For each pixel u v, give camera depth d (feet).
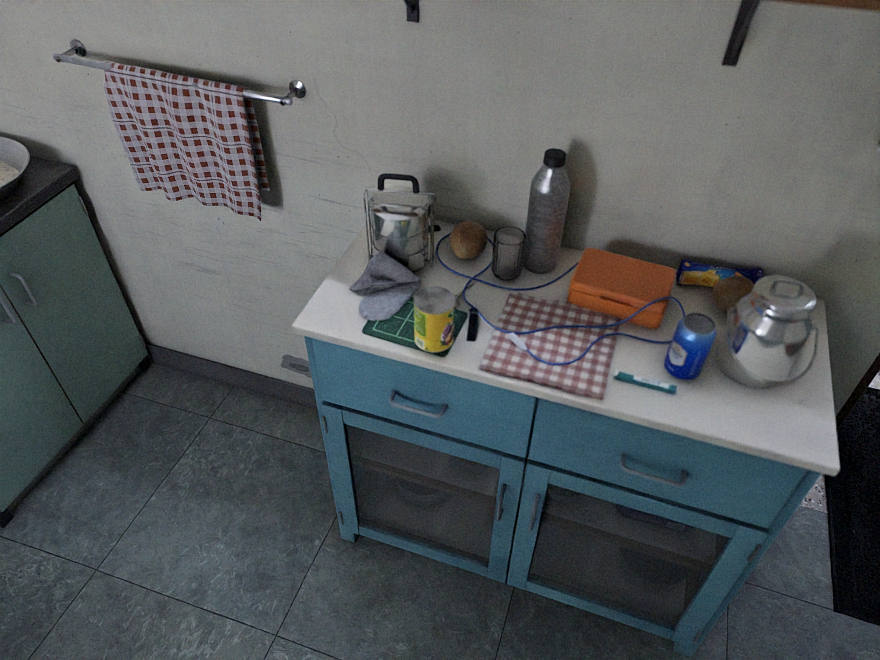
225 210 6.005
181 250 6.578
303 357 7.104
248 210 5.536
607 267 4.512
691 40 3.850
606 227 4.838
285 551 6.427
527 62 4.233
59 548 6.442
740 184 4.312
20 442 6.420
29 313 6.156
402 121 4.806
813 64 3.738
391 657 5.763
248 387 7.777
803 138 4.008
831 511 6.777
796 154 4.081
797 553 6.486
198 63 5.054
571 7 3.938
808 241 4.422
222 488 6.904
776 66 3.801
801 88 3.835
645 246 4.839
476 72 4.384
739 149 4.168
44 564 6.331
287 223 5.860
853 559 6.427
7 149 6.122
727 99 3.997
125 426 7.448
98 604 6.070
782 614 6.075
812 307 3.706
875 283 4.470
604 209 4.746
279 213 5.811
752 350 3.883
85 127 5.887
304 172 5.415
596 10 3.905
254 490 6.890
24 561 6.352
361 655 5.773
